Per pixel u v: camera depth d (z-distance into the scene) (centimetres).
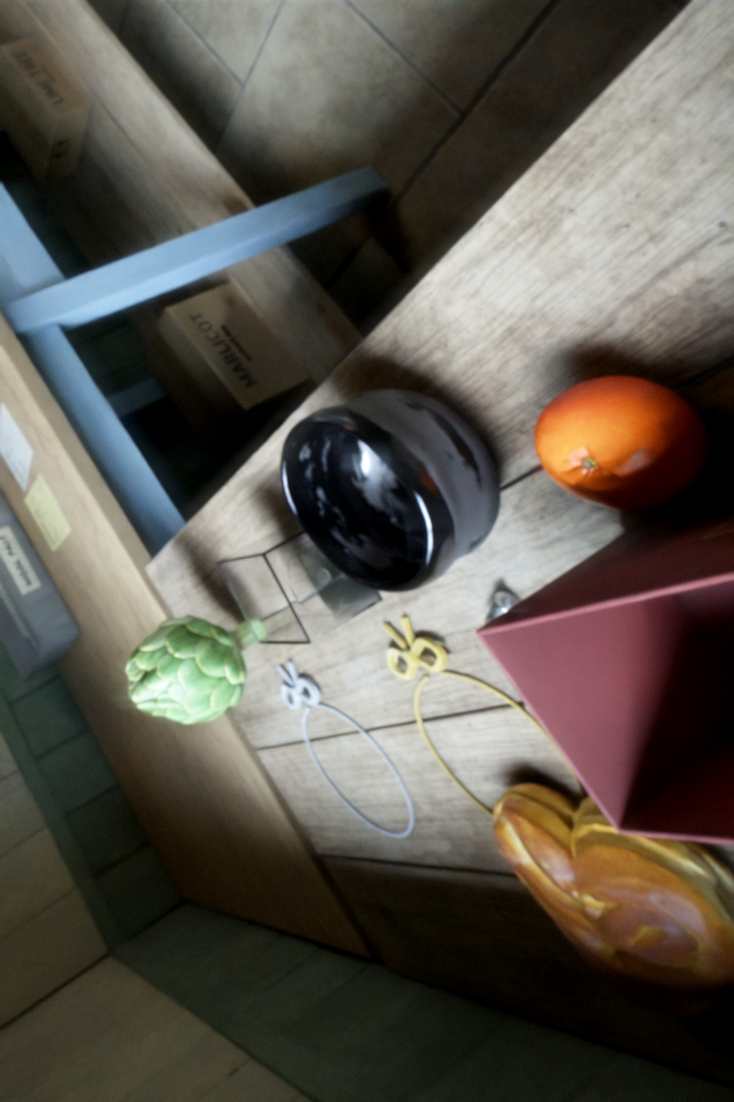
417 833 69.2
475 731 57.5
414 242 146.4
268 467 68.1
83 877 148.4
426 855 69.3
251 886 111.7
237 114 175.0
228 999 99.5
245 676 74.9
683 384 36.1
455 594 54.0
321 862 90.8
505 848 53.8
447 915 70.0
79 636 141.6
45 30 188.9
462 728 58.6
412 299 47.7
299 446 51.8
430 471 42.6
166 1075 89.9
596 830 46.7
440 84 130.1
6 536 145.9
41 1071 110.2
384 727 67.9
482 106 125.3
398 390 47.4
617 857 44.9
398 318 49.2
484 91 124.4
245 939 115.1
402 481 42.7
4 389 125.7
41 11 186.5
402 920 77.4
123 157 179.0
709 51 30.6
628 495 35.6
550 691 37.0
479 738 57.4
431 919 72.6
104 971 136.1
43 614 139.3
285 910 103.7
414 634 59.4
